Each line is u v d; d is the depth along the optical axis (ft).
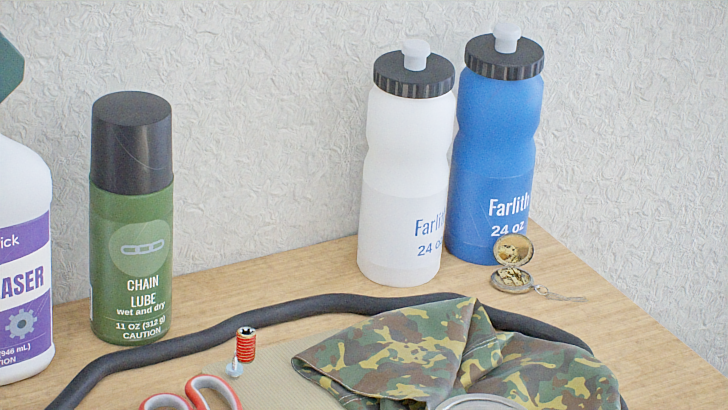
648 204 6.328
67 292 5.306
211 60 5.195
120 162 4.856
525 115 5.385
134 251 4.976
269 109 5.368
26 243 4.751
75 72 4.997
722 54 6.180
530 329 5.256
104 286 5.046
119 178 4.877
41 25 4.884
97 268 5.039
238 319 5.181
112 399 4.913
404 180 5.302
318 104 5.447
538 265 5.628
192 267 5.487
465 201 5.526
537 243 5.739
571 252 5.706
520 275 5.527
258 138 5.395
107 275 5.024
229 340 5.182
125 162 4.854
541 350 5.109
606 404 4.876
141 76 5.105
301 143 5.480
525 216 5.586
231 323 5.162
